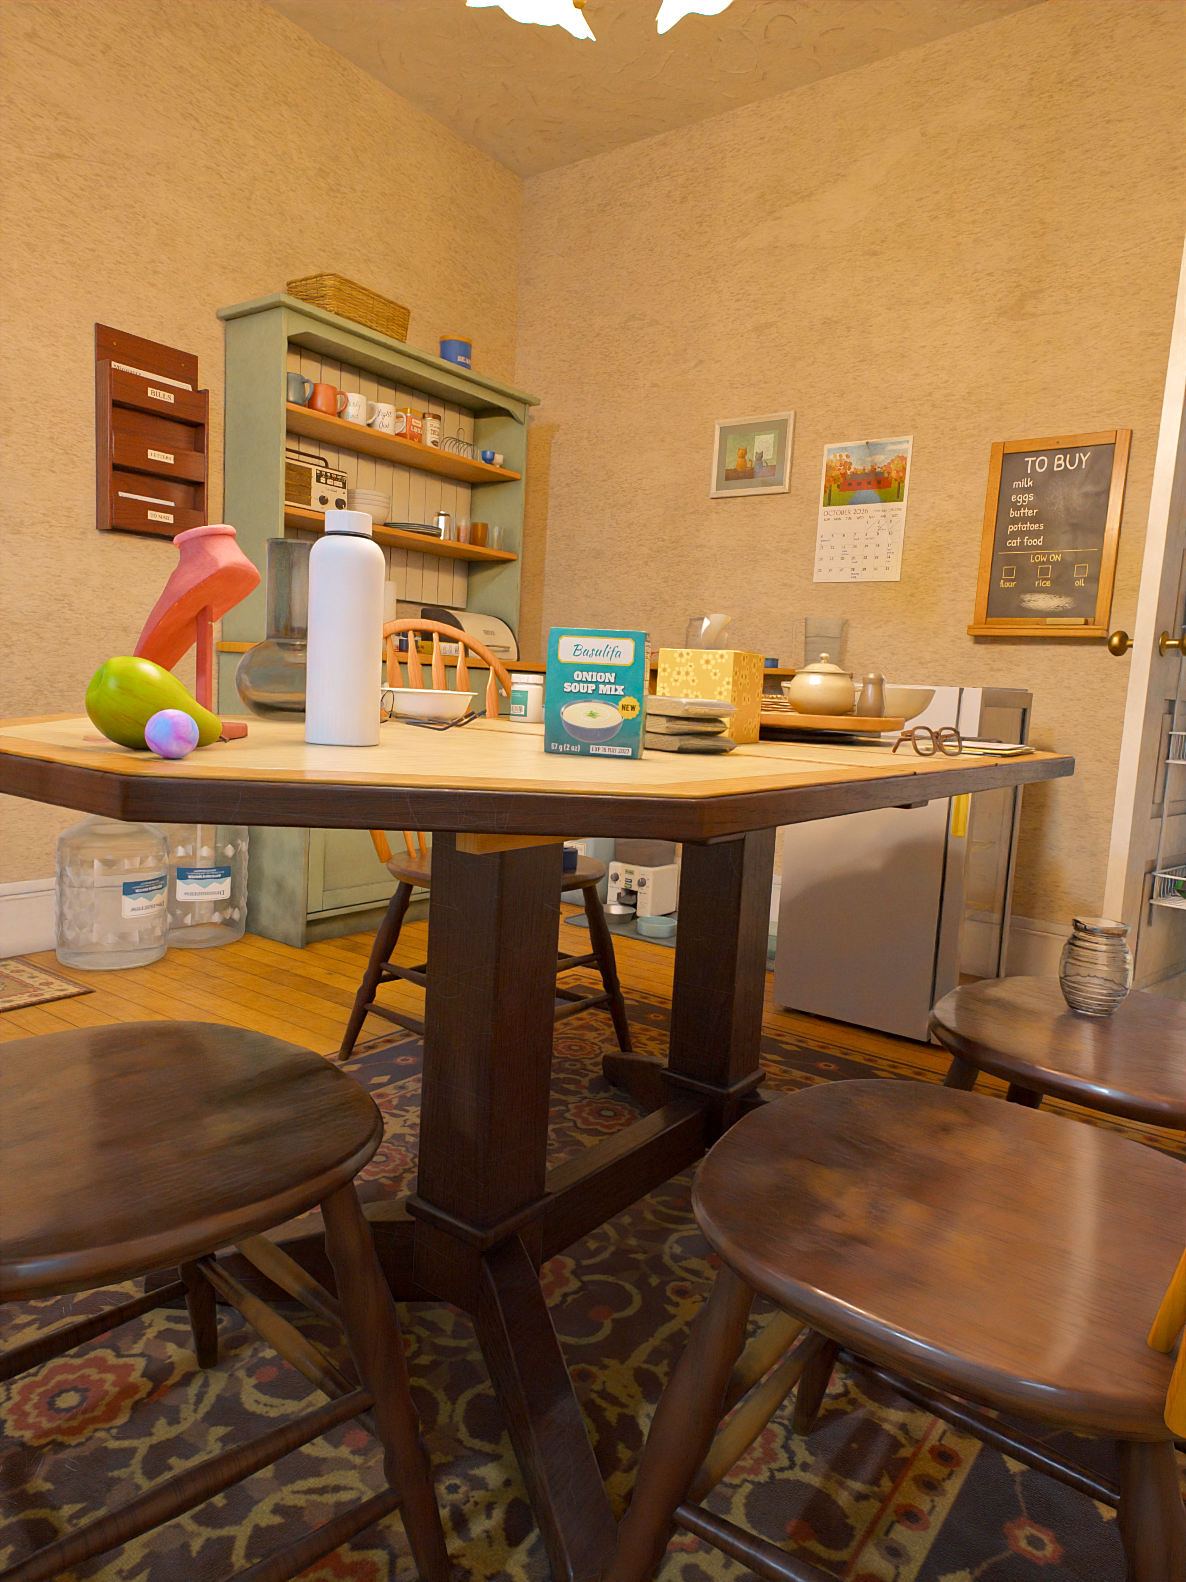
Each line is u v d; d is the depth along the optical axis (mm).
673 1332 1308
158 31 2855
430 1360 1230
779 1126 896
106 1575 934
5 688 2701
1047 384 2943
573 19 1341
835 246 3295
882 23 3024
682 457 3666
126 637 2944
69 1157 786
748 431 3490
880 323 3220
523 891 1187
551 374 3999
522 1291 1150
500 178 3937
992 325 3024
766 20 3033
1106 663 2885
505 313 4033
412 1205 1253
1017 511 2992
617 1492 1050
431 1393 1175
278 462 2953
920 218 3134
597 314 3856
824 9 2975
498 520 3859
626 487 3816
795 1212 758
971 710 2338
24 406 2669
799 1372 1008
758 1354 881
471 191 3825
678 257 3638
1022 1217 782
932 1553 1004
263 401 2978
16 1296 650
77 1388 1160
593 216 3846
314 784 677
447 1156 1227
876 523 3248
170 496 2993
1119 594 2858
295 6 3100
